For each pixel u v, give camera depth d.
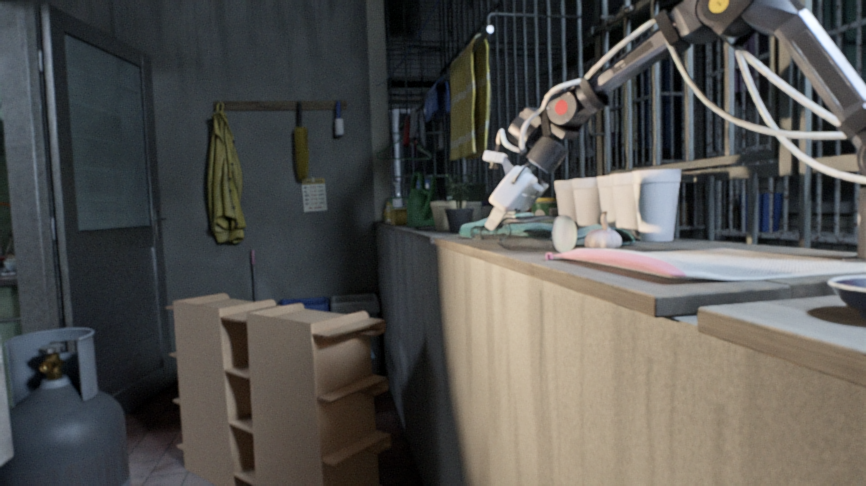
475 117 1.839
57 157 2.382
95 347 2.608
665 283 0.547
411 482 2.067
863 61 2.740
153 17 3.289
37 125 2.349
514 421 0.941
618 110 4.753
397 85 6.177
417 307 1.971
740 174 1.020
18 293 2.474
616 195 1.184
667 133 4.442
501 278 0.975
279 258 3.526
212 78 3.377
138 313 3.006
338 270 3.601
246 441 2.047
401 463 2.226
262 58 3.423
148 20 3.285
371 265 3.639
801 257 0.707
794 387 0.356
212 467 2.091
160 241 3.244
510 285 0.928
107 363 2.708
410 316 2.164
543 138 0.944
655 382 0.516
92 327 2.602
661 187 1.055
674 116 4.695
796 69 0.875
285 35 3.438
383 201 3.627
